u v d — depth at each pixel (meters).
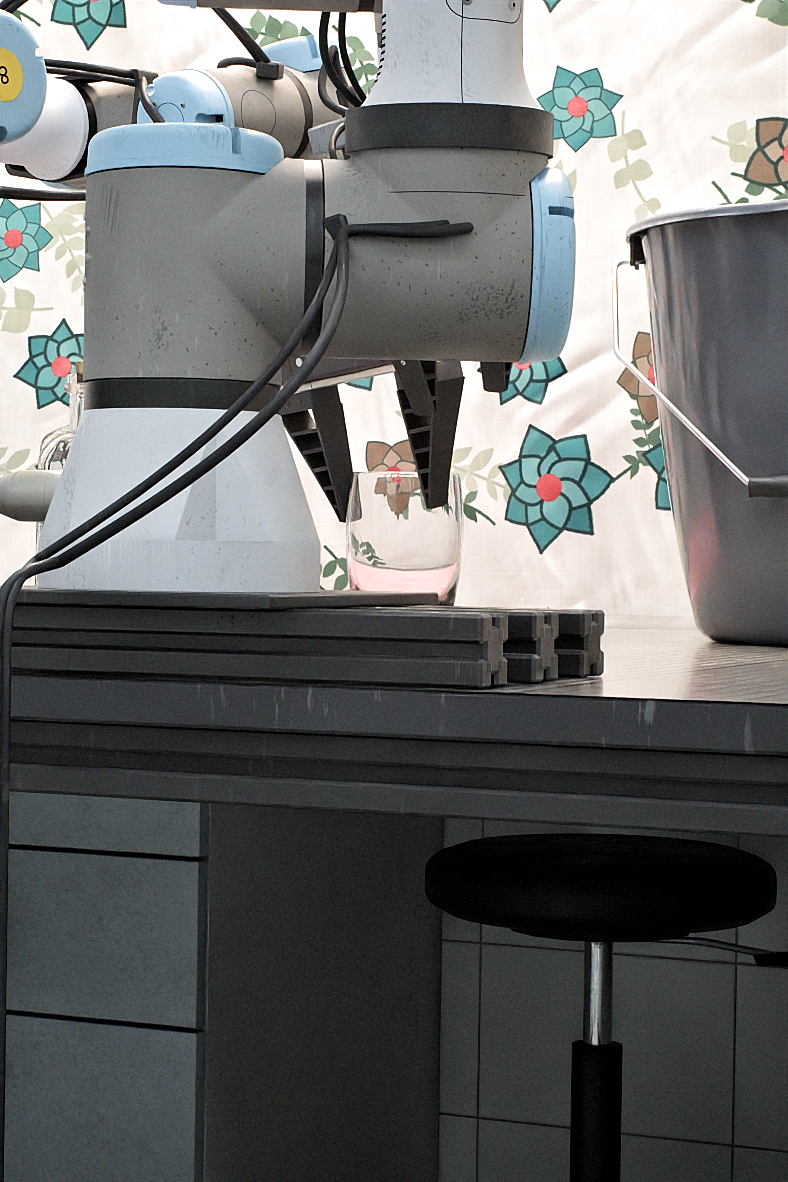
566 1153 2.868
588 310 2.026
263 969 2.497
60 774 1.096
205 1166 2.392
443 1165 2.927
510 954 2.893
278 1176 2.538
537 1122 2.882
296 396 1.678
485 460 2.075
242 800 1.061
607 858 2.378
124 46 2.196
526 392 2.047
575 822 1.003
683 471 1.656
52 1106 2.435
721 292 1.600
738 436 1.604
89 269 1.140
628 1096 2.839
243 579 1.106
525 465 2.048
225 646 1.072
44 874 2.437
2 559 2.238
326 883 2.629
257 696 1.047
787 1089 2.767
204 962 2.386
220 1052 2.415
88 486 1.118
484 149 1.123
